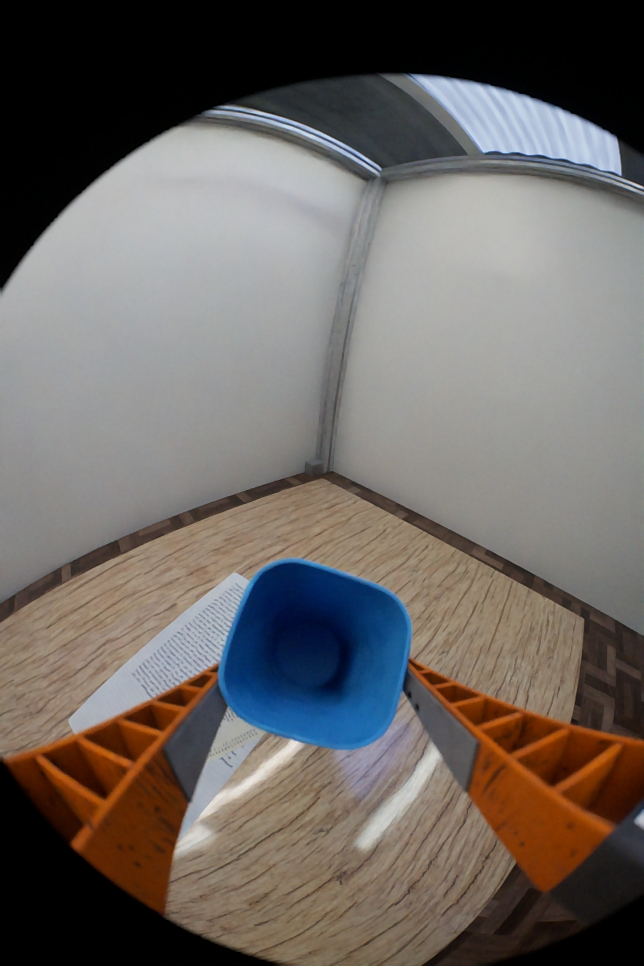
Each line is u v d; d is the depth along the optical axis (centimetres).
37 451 17.3
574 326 33.1
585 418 39.0
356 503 67.0
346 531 56.4
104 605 26.3
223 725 21.0
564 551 49.7
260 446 60.8
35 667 11.3
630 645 39.1
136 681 20.5
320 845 12.7
